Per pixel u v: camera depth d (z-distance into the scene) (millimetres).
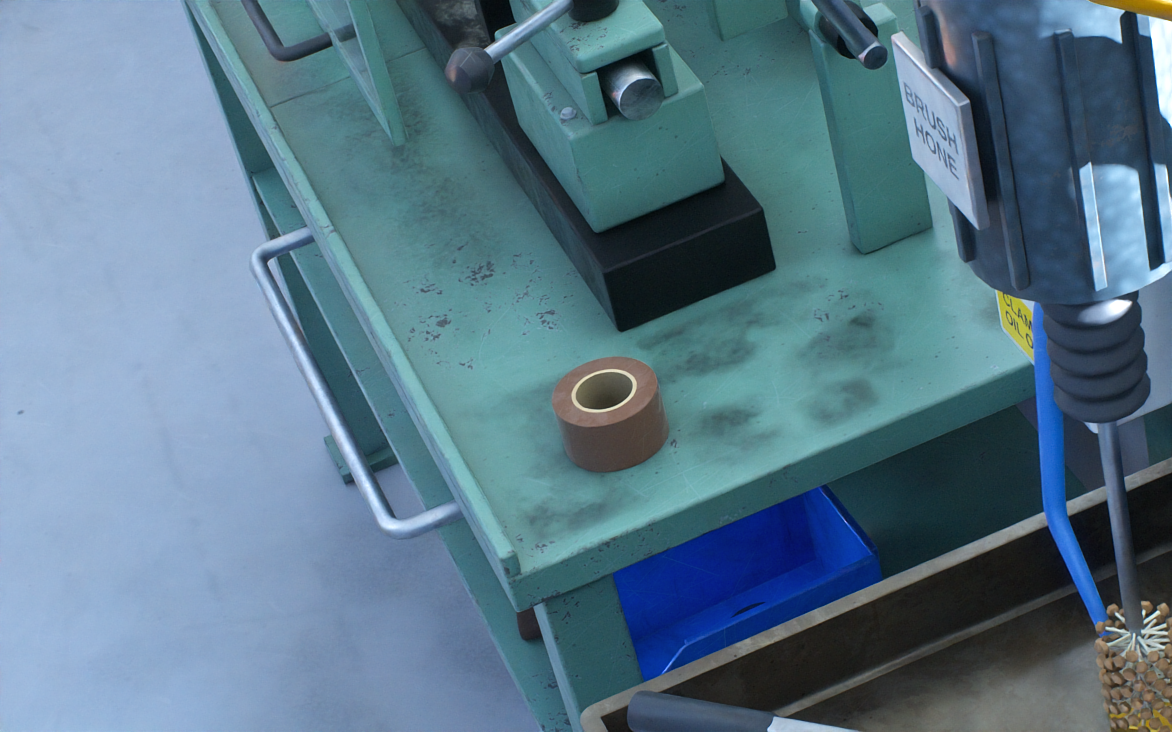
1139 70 1059
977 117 1082
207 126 3884
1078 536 1691
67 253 3715
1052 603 1703
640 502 1810
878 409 1829
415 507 3161
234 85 2343
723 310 1945
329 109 2258
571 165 1929
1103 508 1686
